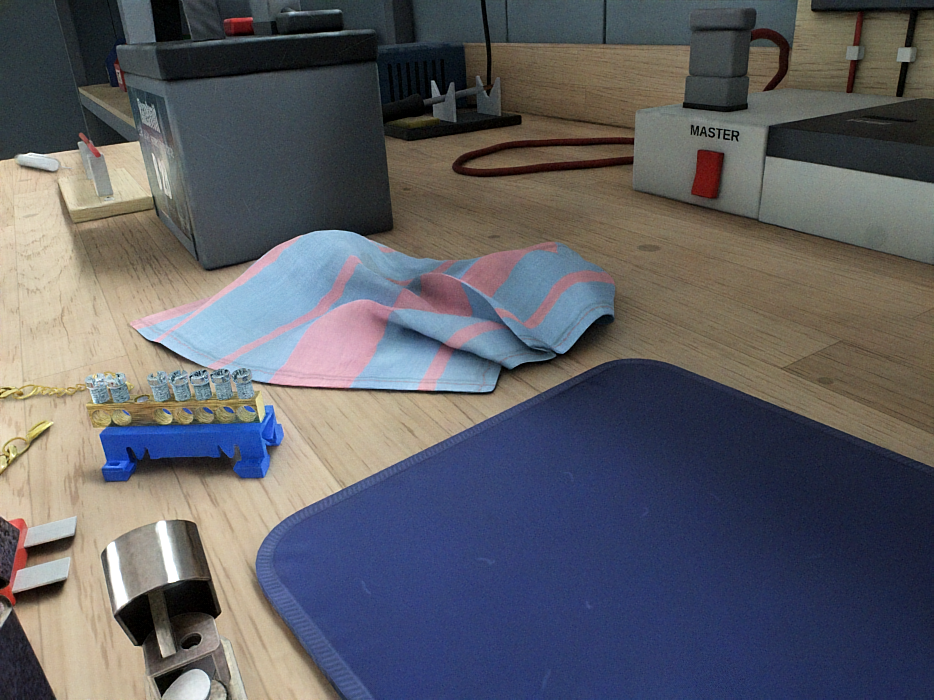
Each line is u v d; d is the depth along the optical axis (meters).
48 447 0.242
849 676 0.140
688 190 0.484
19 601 0.176
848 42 0.536
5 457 0.231
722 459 0.210
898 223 0.367
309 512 0.198
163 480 0.221
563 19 0.861
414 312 0.293
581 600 0.163
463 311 0.322
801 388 0.252
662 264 0.379
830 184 0.394
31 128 2.094
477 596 0.166
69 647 0.162
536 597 0.165
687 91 0.497
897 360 0.268
